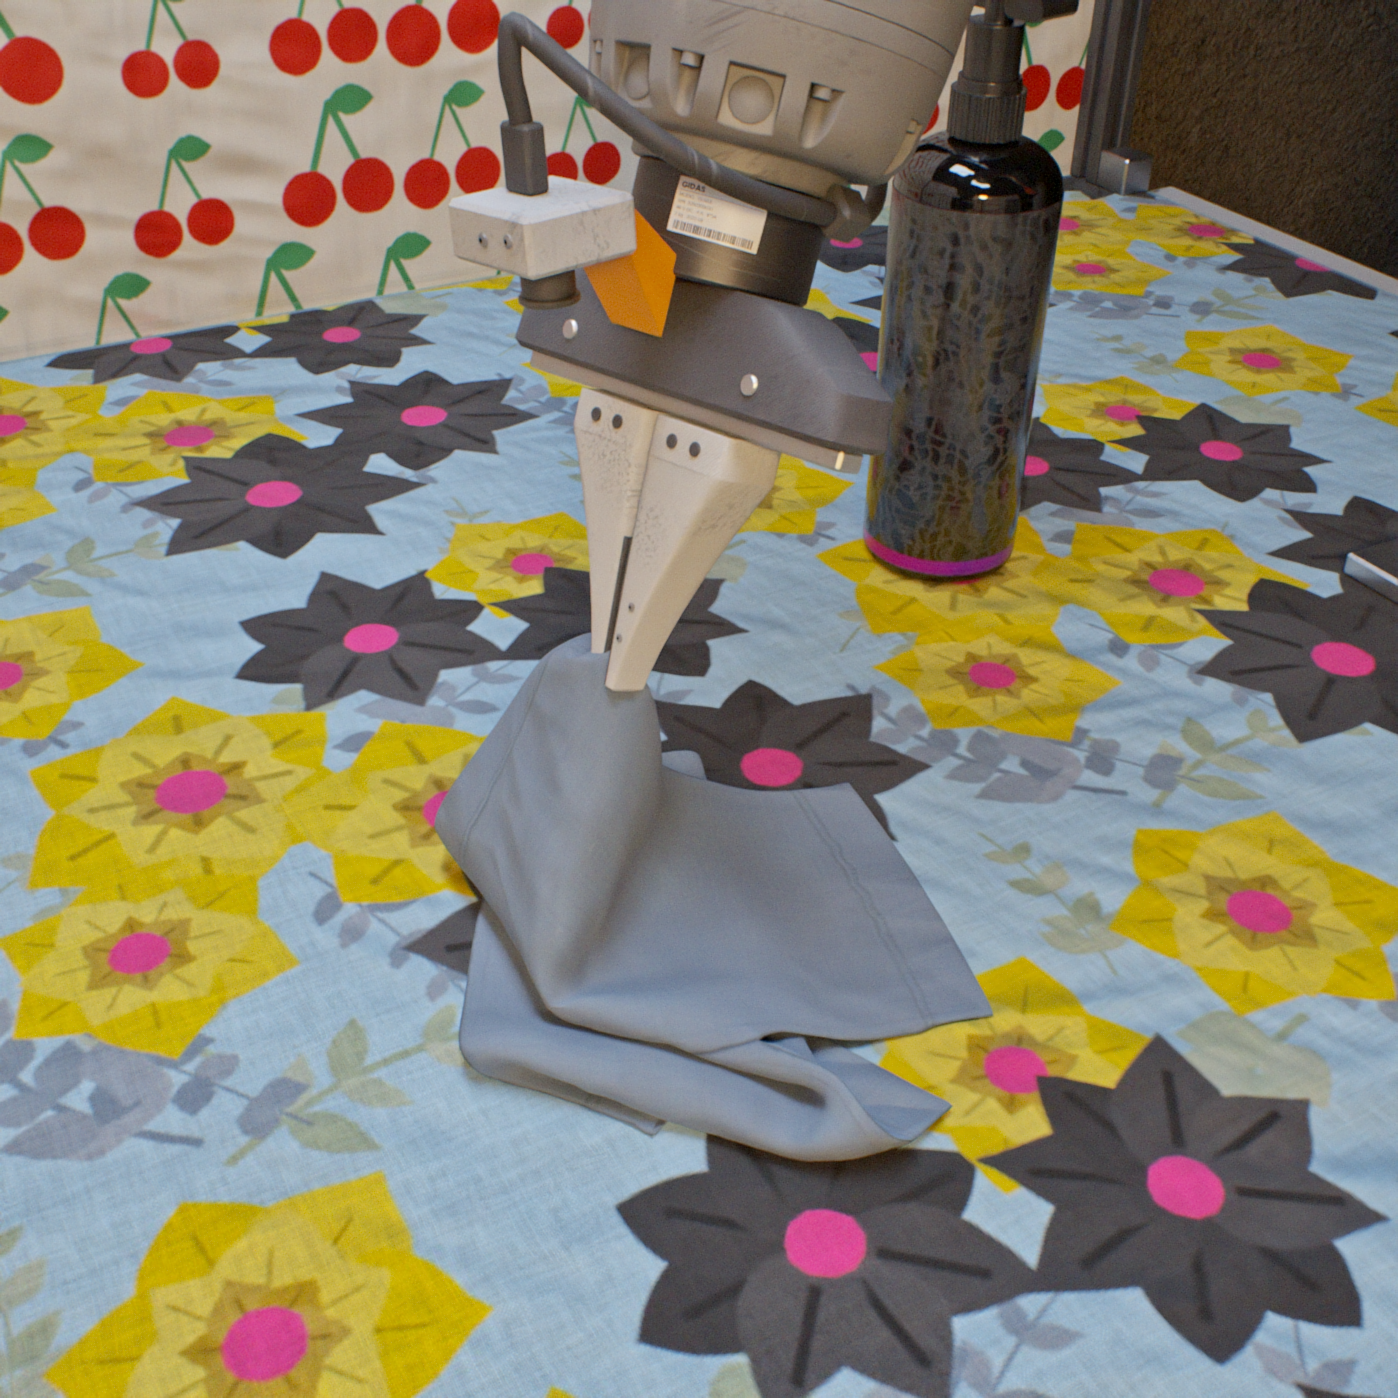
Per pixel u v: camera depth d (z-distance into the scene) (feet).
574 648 1.740
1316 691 2.376
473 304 3.494
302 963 1.886
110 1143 1.671
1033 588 2.594
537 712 1.772
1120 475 2.914
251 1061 1.764
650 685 2.354
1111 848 2.081
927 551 2.559
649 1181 1.647
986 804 2.148
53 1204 1.610
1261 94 5.670
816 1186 1.646
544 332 1.724
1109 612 2.540
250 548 2.645
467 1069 1.761
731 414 1.541
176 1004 1.830
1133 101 4.148
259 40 3.146
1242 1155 1.688
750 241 1.526
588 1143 1.684
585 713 1.713
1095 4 4.050
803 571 2.622
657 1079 1.695
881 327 2.465
